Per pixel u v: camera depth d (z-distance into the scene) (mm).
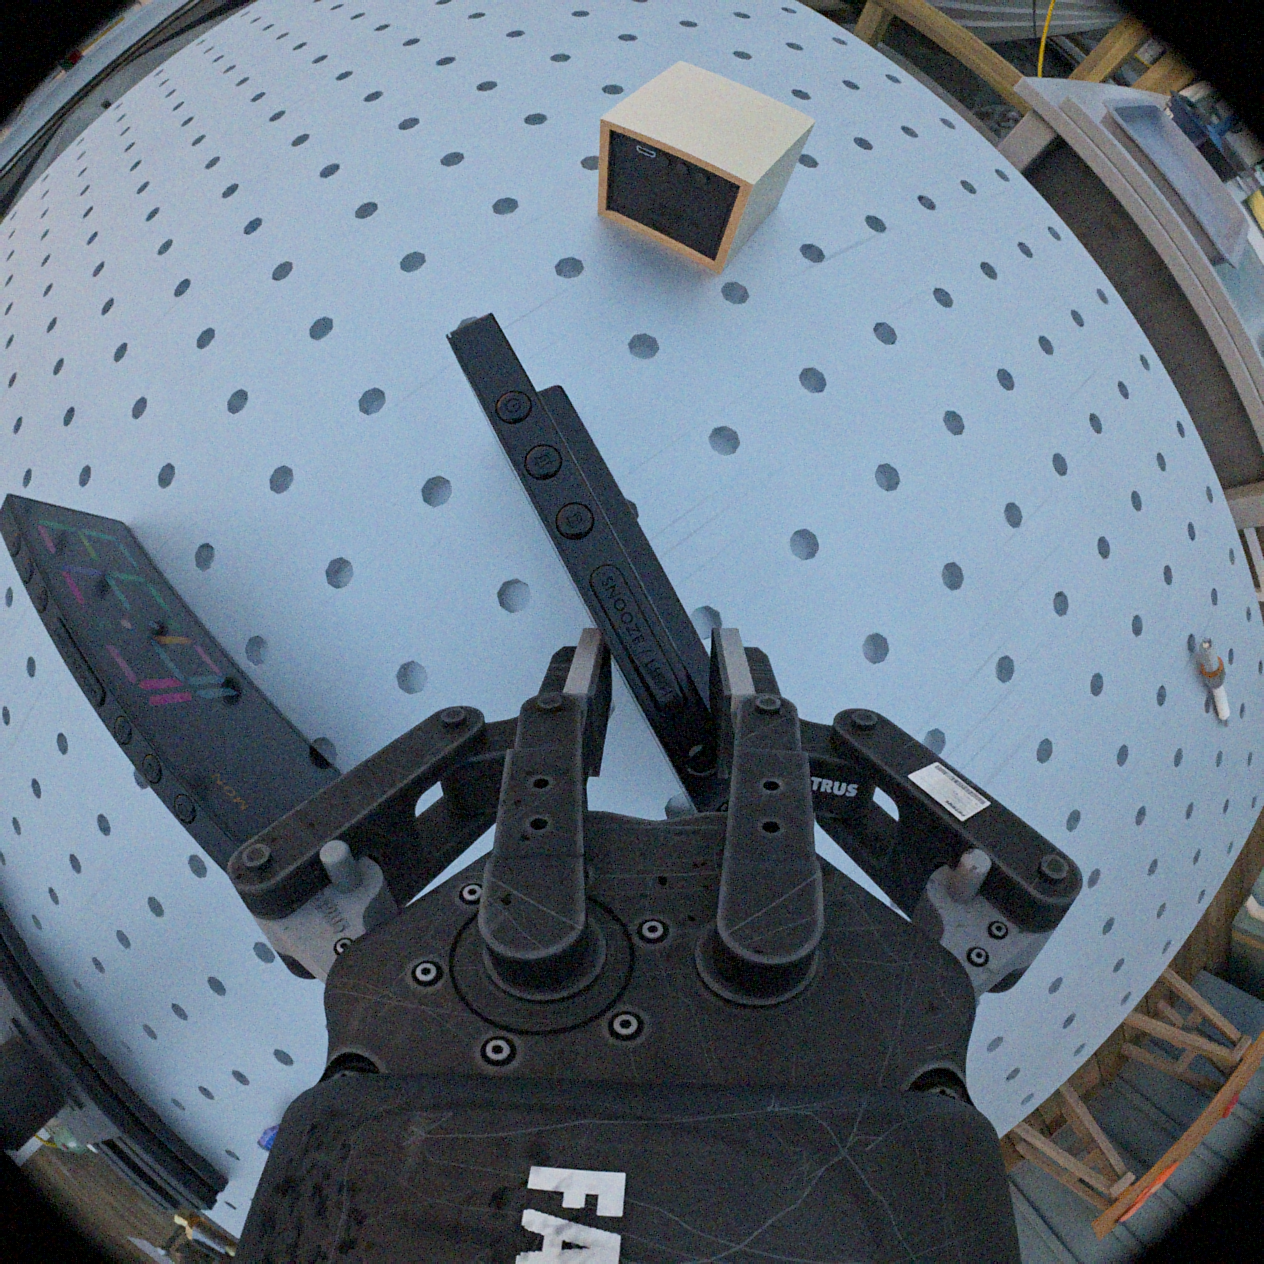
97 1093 168
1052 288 228
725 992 56
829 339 220
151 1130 186
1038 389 226
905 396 222
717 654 135
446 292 212
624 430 216
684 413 217
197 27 579
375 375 211
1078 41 1166
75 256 196
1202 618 235
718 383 218
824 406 220
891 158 223
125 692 131
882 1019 51
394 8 206
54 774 201
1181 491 234
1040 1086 232
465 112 211
